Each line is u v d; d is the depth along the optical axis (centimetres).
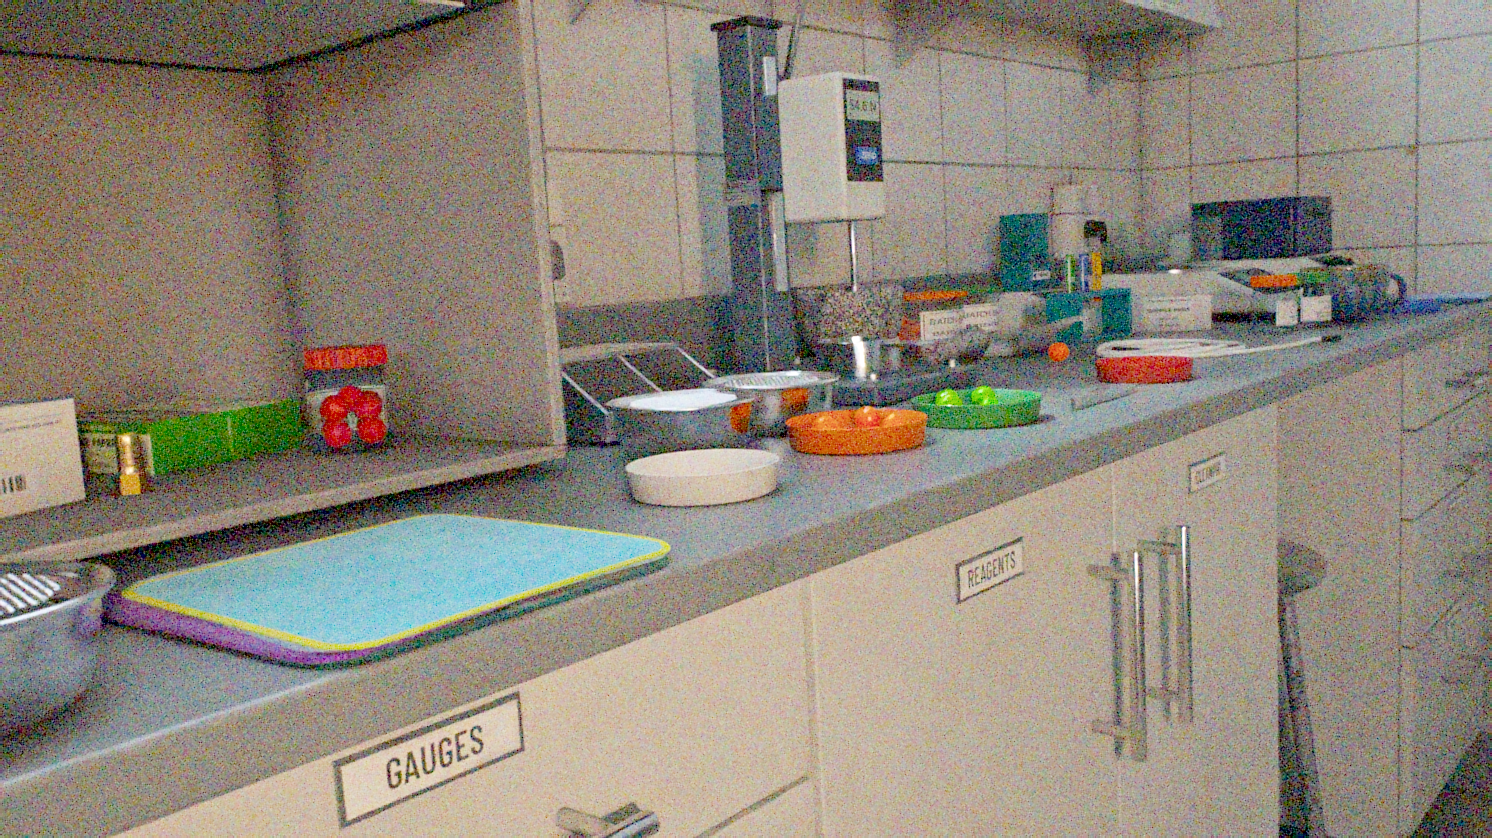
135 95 93.0
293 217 100.2
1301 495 185.8
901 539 69.0
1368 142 219.9
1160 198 245.8
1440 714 193.7
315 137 96.5
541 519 67.5
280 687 41.9
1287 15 225.7
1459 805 218.5
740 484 68.8
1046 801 93.2
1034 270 185.5
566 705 56.6
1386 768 183.2
